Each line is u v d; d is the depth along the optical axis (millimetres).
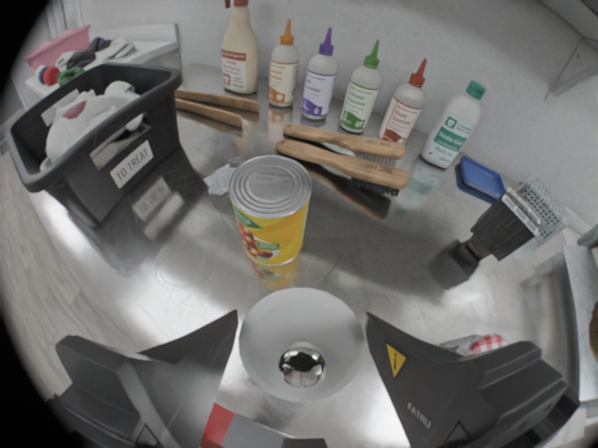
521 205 247
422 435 52
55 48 319
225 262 243
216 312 207
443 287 280
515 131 427
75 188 159
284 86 427
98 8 430
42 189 111
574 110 315
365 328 111
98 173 190
